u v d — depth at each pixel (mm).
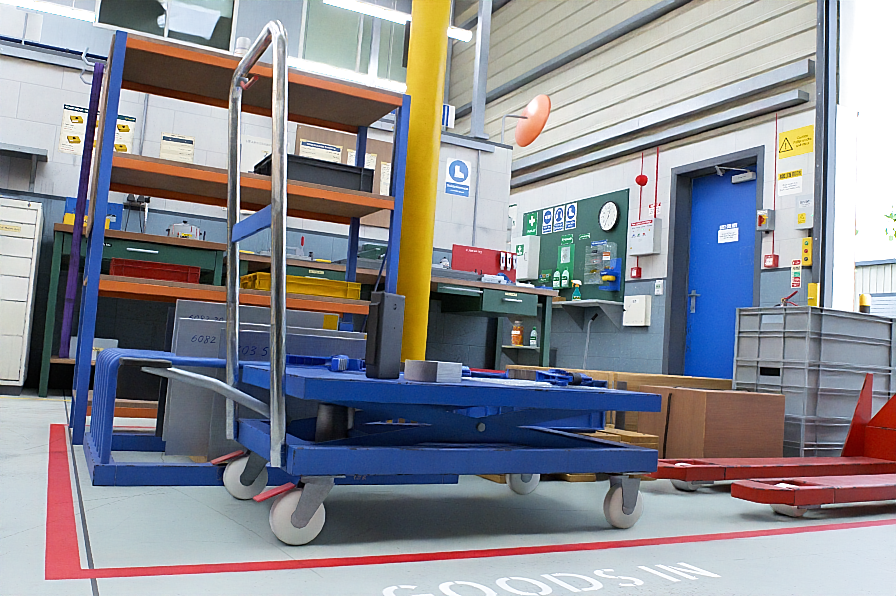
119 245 4111
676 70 6742
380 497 1918
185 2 9217
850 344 2985
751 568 1434
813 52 5447
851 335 2972
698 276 6484
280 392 1395
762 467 2409
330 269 4602
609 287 7042
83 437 2404
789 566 1464
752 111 5787
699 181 6576
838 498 2002
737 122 6050
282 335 1402
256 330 2083
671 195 6607
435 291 5651
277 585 1148
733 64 6150
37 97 4563
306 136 5314
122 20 10125
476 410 2482
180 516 1546
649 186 6879
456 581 1235
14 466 1934
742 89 5909
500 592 1194
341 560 1312
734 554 1541
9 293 3868
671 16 6830
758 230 5643
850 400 2974
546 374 1750
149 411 2498
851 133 5293
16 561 1150
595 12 7897
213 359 1929
